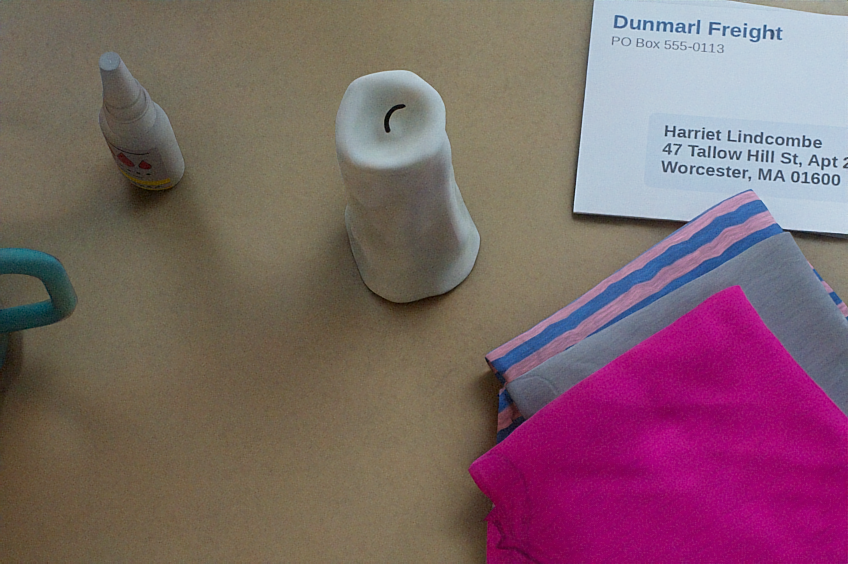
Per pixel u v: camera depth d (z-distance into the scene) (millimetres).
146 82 951
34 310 878
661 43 940
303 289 909
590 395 849
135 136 882
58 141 943
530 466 847
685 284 881
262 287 911
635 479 843
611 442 846
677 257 890
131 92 859
